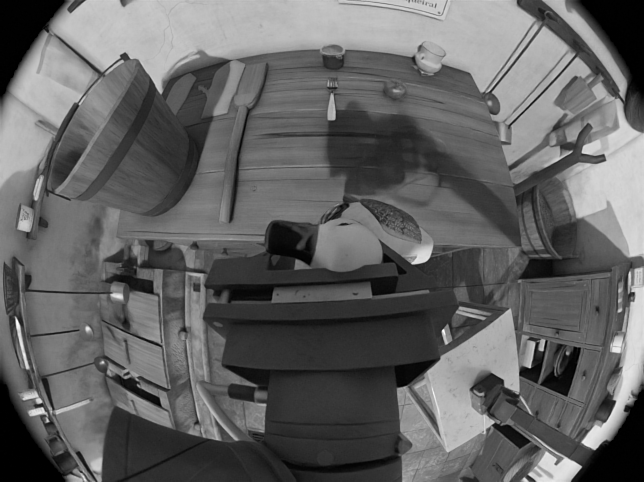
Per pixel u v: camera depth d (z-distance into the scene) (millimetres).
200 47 449
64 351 515
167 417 770
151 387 823
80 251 808
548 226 1060
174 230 442
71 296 692
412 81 488
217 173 459
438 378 481
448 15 308
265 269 98
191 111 500
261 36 459
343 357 69
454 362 485
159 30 315
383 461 51
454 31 359
